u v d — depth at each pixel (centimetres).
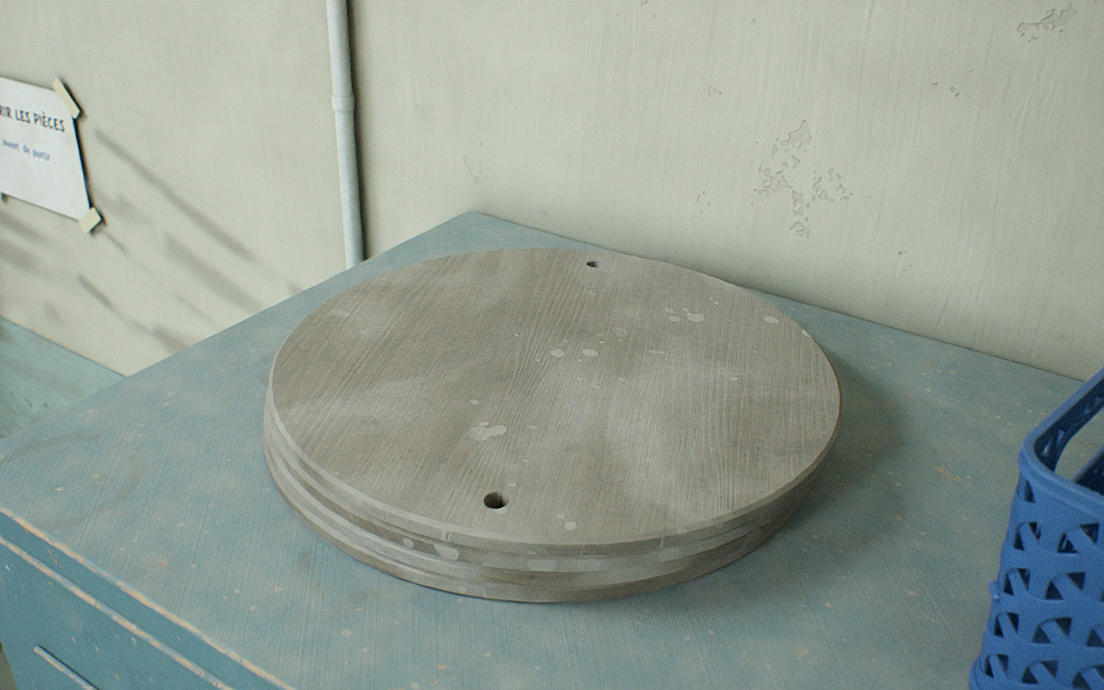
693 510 43.8
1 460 52.3
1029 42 56.9
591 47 72.5
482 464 46.3
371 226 92.1
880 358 64.0
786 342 57.2
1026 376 62.5
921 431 56.9
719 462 47.0
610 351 55.8
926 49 60.2
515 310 59.8
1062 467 54.2
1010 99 58.7
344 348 55.4
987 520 50.1
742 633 43.1
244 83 93.9
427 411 50.1
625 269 65.2
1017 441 56.3
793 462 47.1
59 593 49.0
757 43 65.7
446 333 57.1
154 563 45.9
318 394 51.2
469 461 46.5
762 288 72.5
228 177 100.5
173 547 46.9
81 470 51.8
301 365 53.7
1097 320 60.8
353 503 44.7
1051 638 36.1
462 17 77.6
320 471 45.8
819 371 54.5
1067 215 59.4
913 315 67.1
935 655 42.2
